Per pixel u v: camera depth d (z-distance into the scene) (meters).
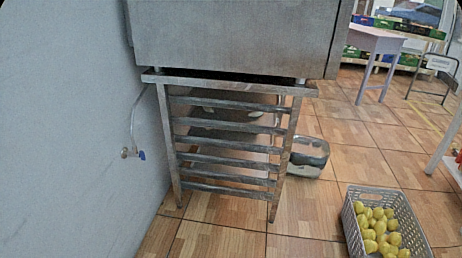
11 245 0.399
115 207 0.817
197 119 0.969
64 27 0.500
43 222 0.498
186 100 0.918
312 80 0.757
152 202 1.142
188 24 0.647
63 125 0.544
